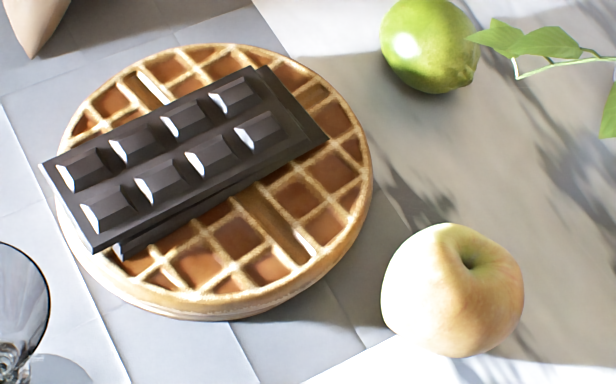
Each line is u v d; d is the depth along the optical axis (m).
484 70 0.597
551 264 0.524
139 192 0.474
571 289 0.516
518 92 0.588
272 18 0.614
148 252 0.477
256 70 0.528
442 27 0.542
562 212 0.542
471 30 0.550
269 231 0.488
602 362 0.493
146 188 0.472
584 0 0.633
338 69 0.593
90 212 0.463
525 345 0.497
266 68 0.529
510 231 0.534
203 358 0.486
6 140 0.554
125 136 0.488
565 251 0.528
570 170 0.558
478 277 0.444
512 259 0.461
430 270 0.440
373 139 0.565
